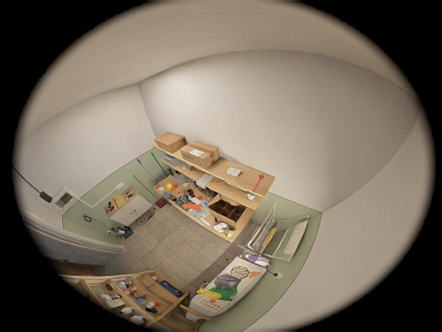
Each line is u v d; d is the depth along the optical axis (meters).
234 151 0.929
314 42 0.113
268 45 0.236
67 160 0.621
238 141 0.833
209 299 0.448
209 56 0.432
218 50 0.340
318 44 0.115
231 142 0.878
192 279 1.054
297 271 0.440
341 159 0.461
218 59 0.432
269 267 0.829
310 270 0.352
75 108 0.493
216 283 0.613
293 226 1.219
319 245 0.502
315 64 0.238
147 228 1.776
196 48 0.291
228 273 0.725
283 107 0.491
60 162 0.537
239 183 0.830
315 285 0.201
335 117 0.361
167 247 1.517
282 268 0.628
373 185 0.331
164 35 0.127
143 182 1.815
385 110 0.151
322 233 0.580
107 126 0.953
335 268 0.214
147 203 1.712
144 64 0.363
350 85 0.210
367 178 0.385
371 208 0.276
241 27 0.120
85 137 0.758
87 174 0.912
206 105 0.744
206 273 1.170
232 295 0.481
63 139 0.509
